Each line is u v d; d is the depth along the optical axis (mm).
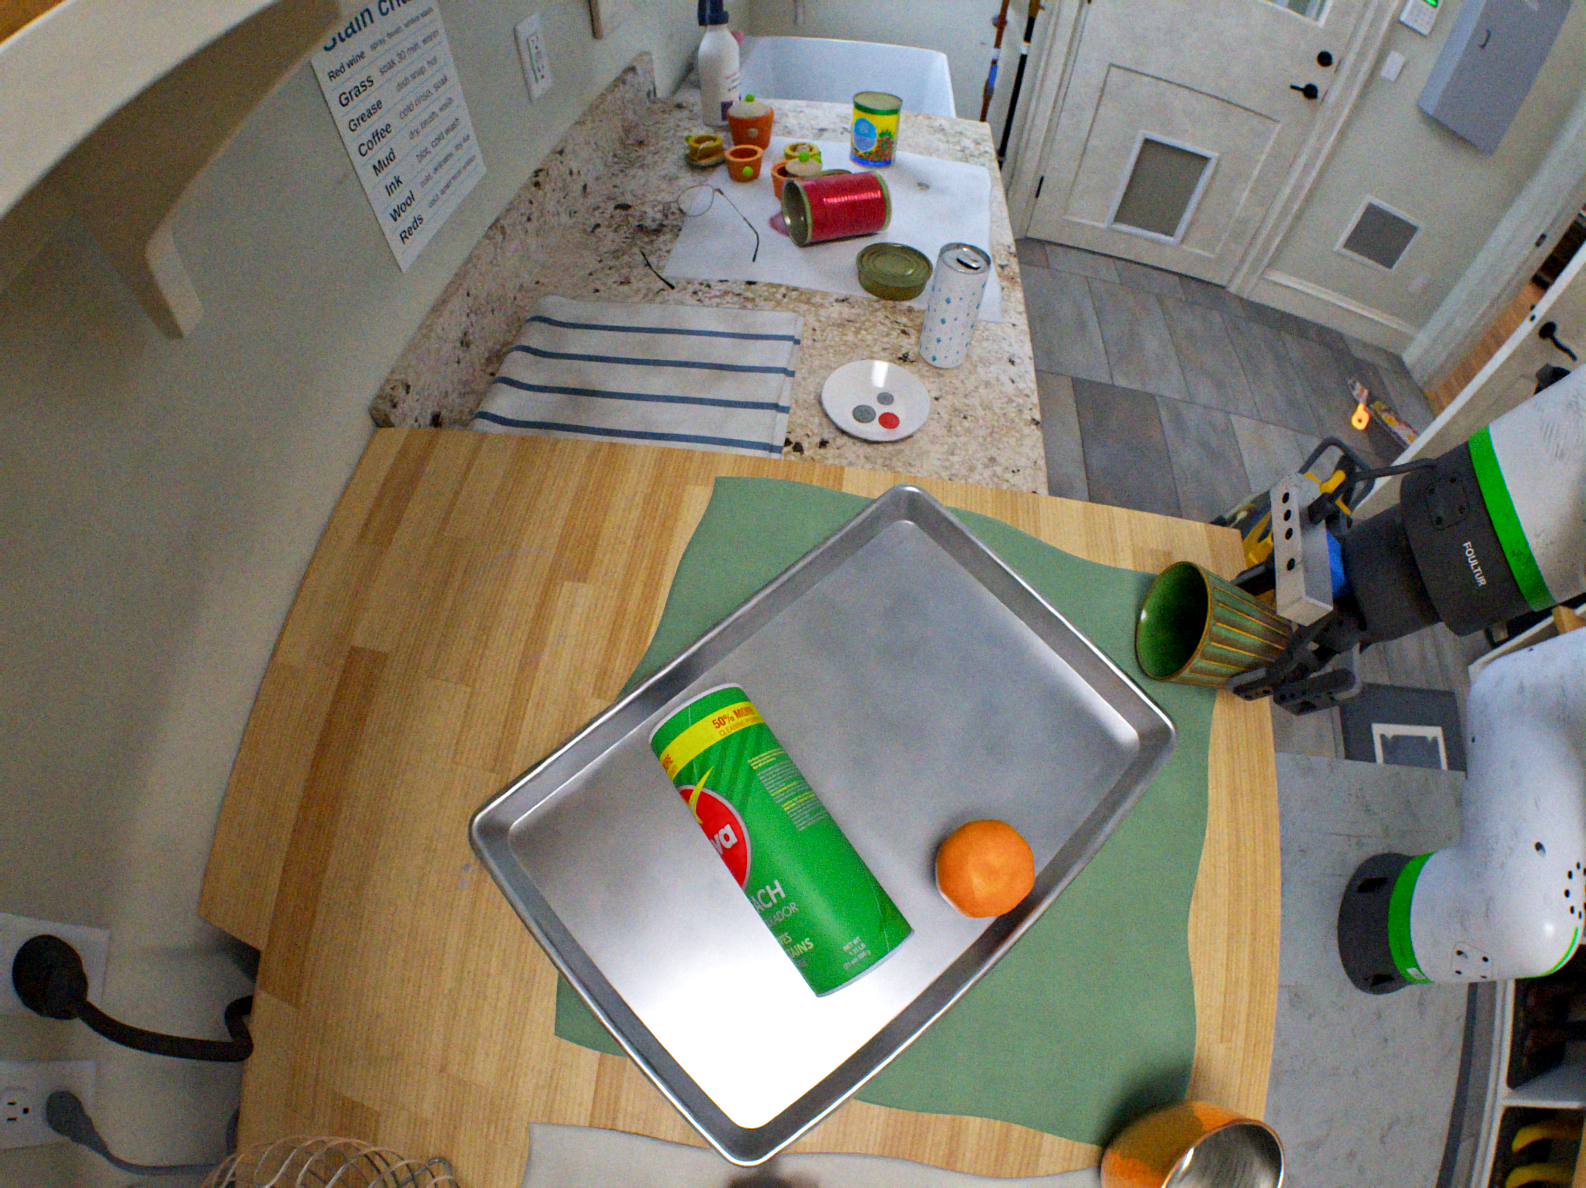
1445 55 992
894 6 1579
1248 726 424
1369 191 1602
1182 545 498
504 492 521
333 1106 297
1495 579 204
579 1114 314
